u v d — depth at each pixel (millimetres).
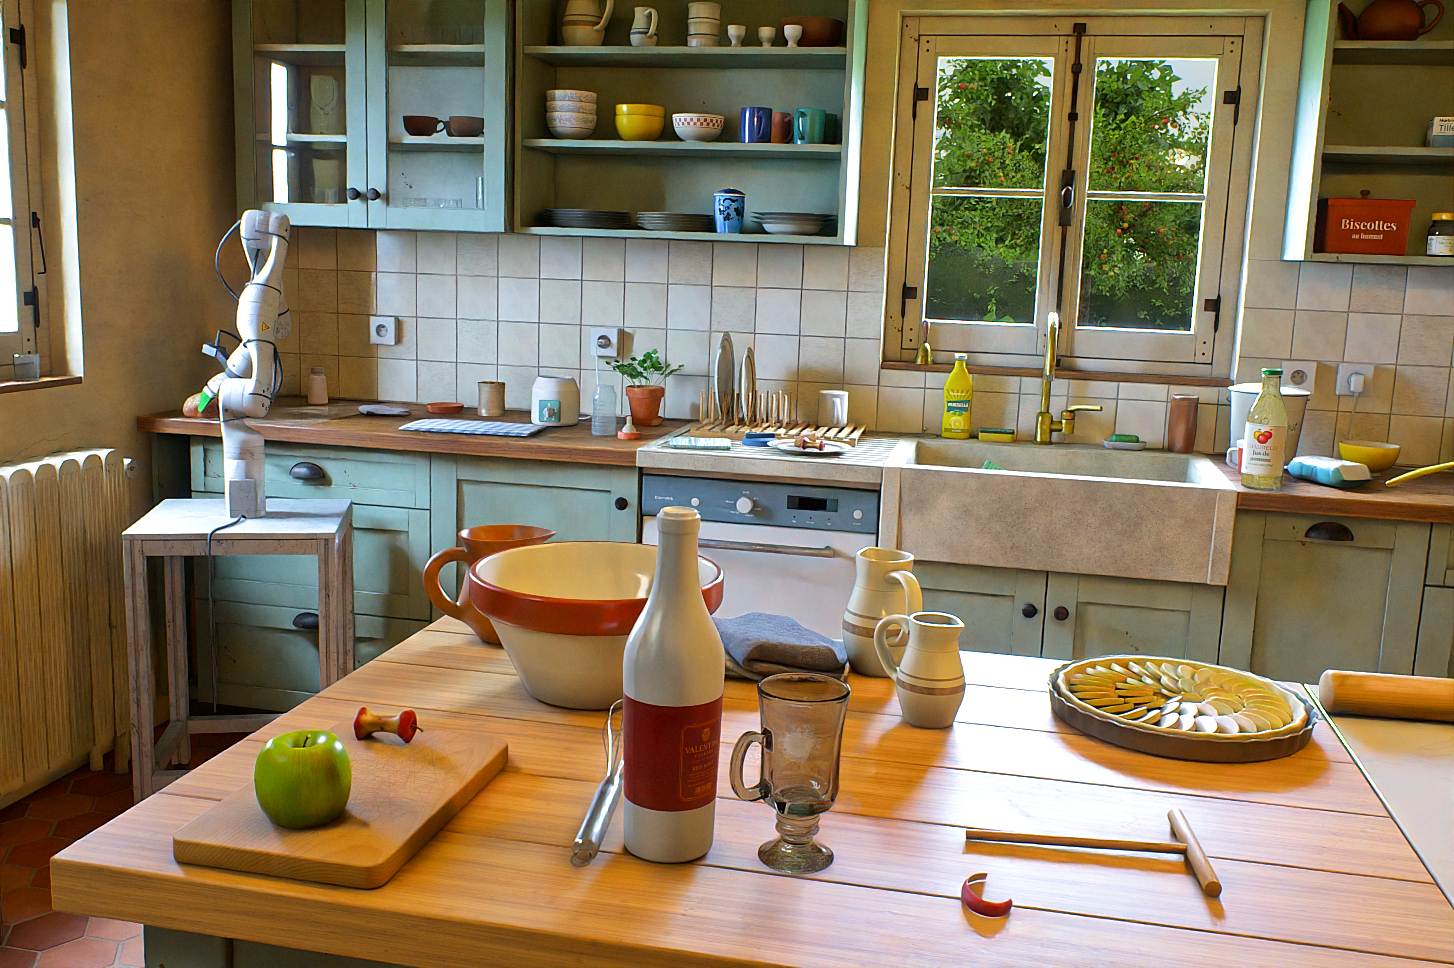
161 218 3605
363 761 1187
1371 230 3164
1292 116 3372
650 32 3458
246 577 3571
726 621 1626
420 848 1062
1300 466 3121
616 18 3677
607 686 1376
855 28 3301
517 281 3870
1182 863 1087
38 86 3244
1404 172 3319
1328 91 3081
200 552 2985
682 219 3490
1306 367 3423
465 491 3396
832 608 3238
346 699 1405
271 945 1051
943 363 3726
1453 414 3393
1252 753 1313
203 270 3808
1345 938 973
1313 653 3014
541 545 1552
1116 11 3446
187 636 3775
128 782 3348
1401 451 3434
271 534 3005
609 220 3560
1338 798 1233
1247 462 2980
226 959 1057
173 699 3393
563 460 3275
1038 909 1002
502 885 1008
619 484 3296
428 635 1644
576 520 3344
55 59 3223
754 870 1048
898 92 3655
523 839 1088
